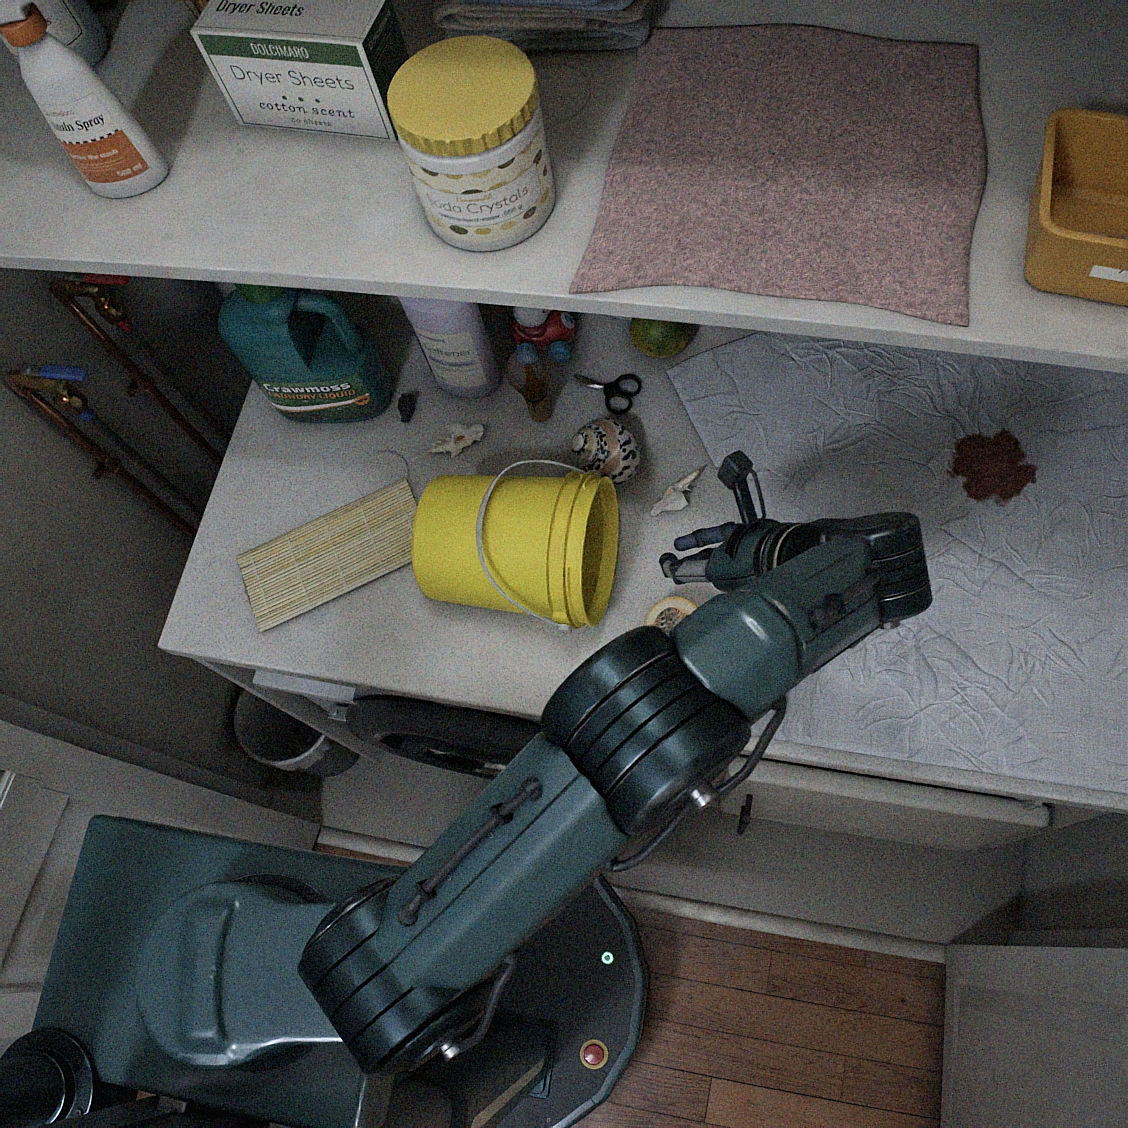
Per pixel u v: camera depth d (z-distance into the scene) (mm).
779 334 1249
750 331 1259
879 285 705
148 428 1443
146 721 1547
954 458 1157
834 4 828
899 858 1829
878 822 1418
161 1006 626
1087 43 783
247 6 755
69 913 730
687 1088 1720
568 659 1121
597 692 487
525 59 671
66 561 1302
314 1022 611
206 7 762
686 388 1230
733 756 504
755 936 1806
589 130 800
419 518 1042
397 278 762
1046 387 1179
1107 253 632
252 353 1120
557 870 510
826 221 734
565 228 762
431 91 669
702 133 780
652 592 1140
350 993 545
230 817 1575
